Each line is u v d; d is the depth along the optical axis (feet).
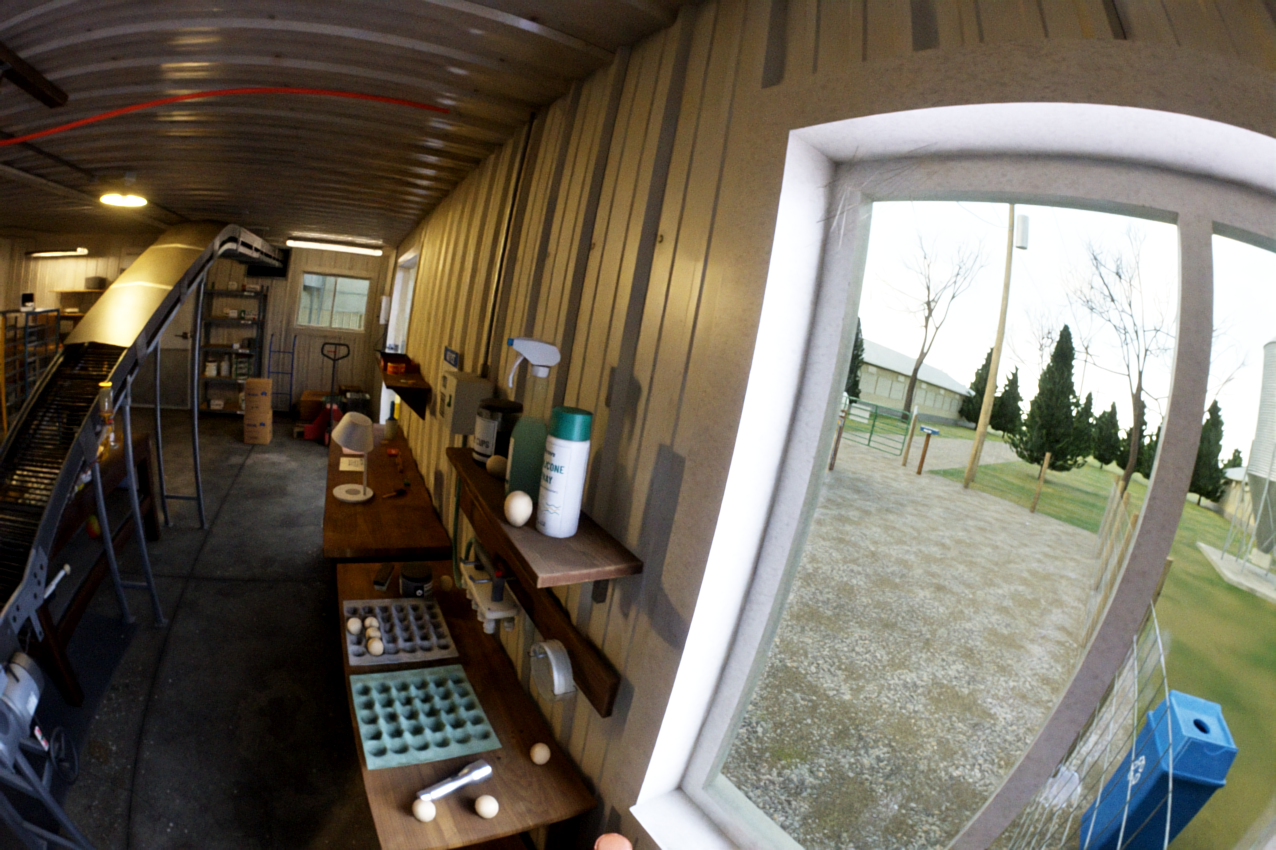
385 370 7.822
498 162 5.215
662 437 2.318
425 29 2.549
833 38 1.446
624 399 2.598
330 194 8.074
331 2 1.977
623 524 2.542
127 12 0.969
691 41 2.213
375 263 19.606
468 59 3.002
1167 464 0.748
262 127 4.081
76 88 1.375
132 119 2.679
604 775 2.629
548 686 2.789
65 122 1.799
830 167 1.755
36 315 5.590
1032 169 1.073
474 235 5.773
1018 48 0.796
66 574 3.375
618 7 2.294
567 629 2.786
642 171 2.569
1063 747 0.851
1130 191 0.783
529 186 4.123
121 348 4.753
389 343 15.380
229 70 2.514
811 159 1.682
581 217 3.039
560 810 2.430
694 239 2.174
